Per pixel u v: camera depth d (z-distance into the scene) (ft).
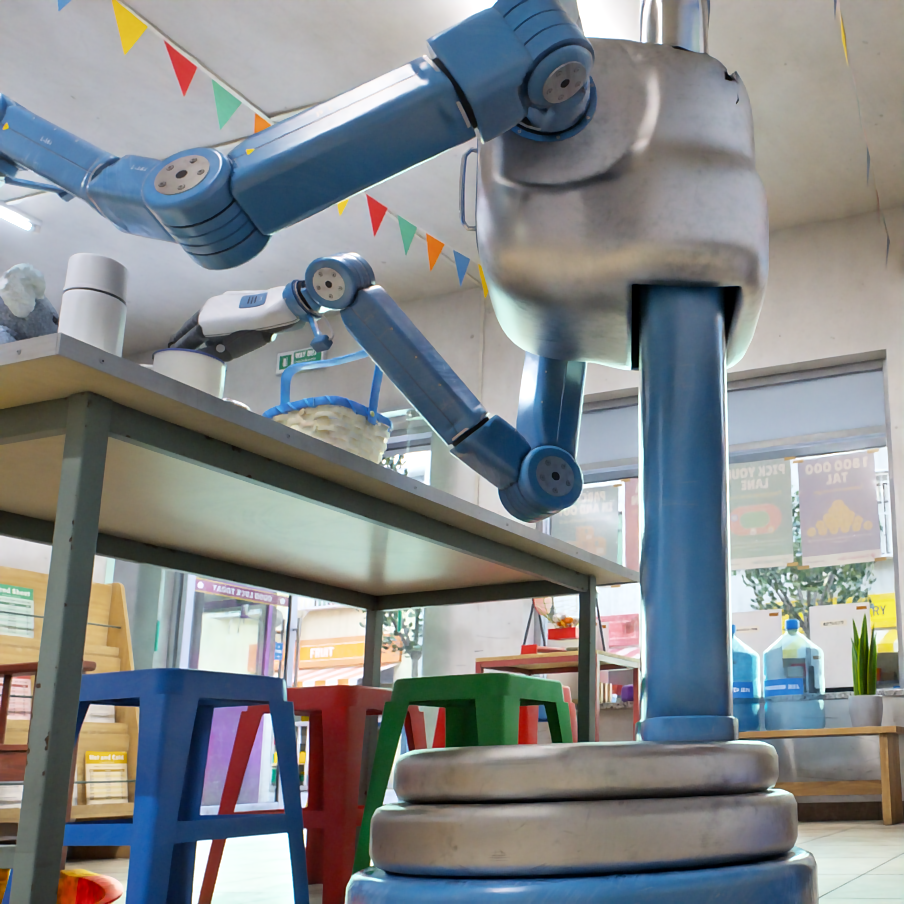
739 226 4.443
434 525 5.970
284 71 12.691
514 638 16.862
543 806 3.598
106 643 11.930
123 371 3.765
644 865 3.601
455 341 18.400
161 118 13.515
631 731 15.903
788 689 13.839
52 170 4.173
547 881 3.485
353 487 5.283
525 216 4.407
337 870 6.536
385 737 6.523
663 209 4.384
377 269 17.692
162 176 3.892
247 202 3.946
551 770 3.668
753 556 16.323
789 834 4.172
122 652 11.828
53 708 3.640
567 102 4.407
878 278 16.068
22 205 15.430
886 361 16.148
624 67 4.669
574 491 5.386
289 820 6.171
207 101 13.206
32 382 3.794
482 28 4.071
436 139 4.147
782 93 13.389
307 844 7.765
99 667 11.545
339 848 6.581
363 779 8.102
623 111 4.621
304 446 4.637
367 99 4.013
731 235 4.420
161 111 13.374
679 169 4.438
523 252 4.420
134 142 14.001
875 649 14.199
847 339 16.034
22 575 11.044
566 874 3.556
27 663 9.433
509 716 6.392
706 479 4.392
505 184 4.441
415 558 7.037
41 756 3.606
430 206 15.789
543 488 5.259
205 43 12.170
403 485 5.311
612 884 3.478
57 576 3.748
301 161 3.936
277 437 4.481
